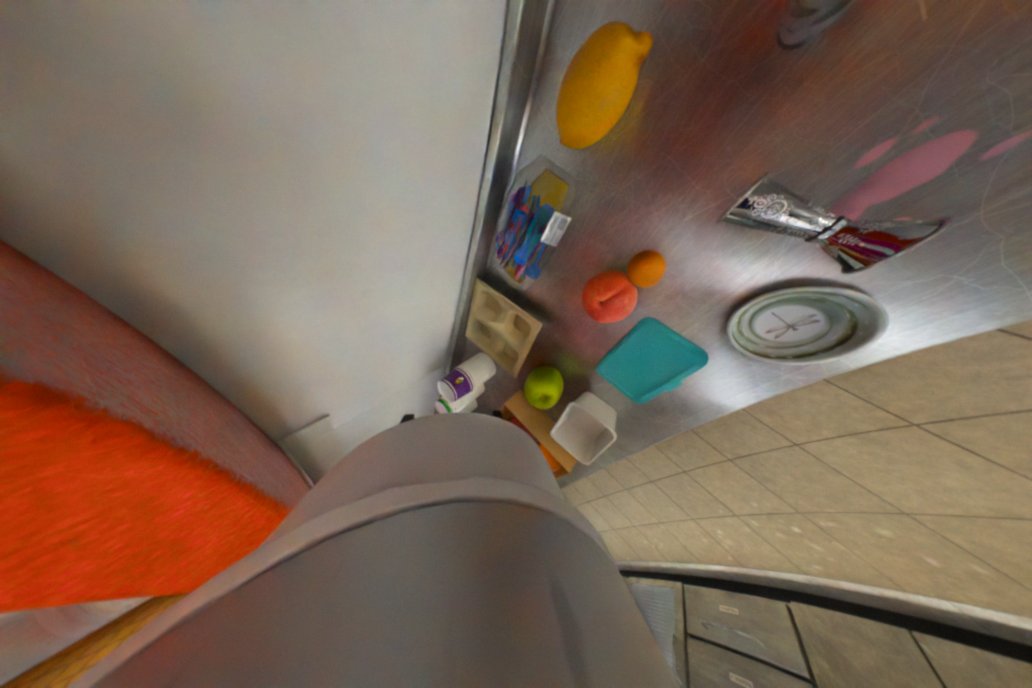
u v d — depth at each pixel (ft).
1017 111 0.677
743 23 0.783
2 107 0.560
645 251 1.018
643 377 1.360
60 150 0.599
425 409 2.948
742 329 1.004
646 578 6.938
